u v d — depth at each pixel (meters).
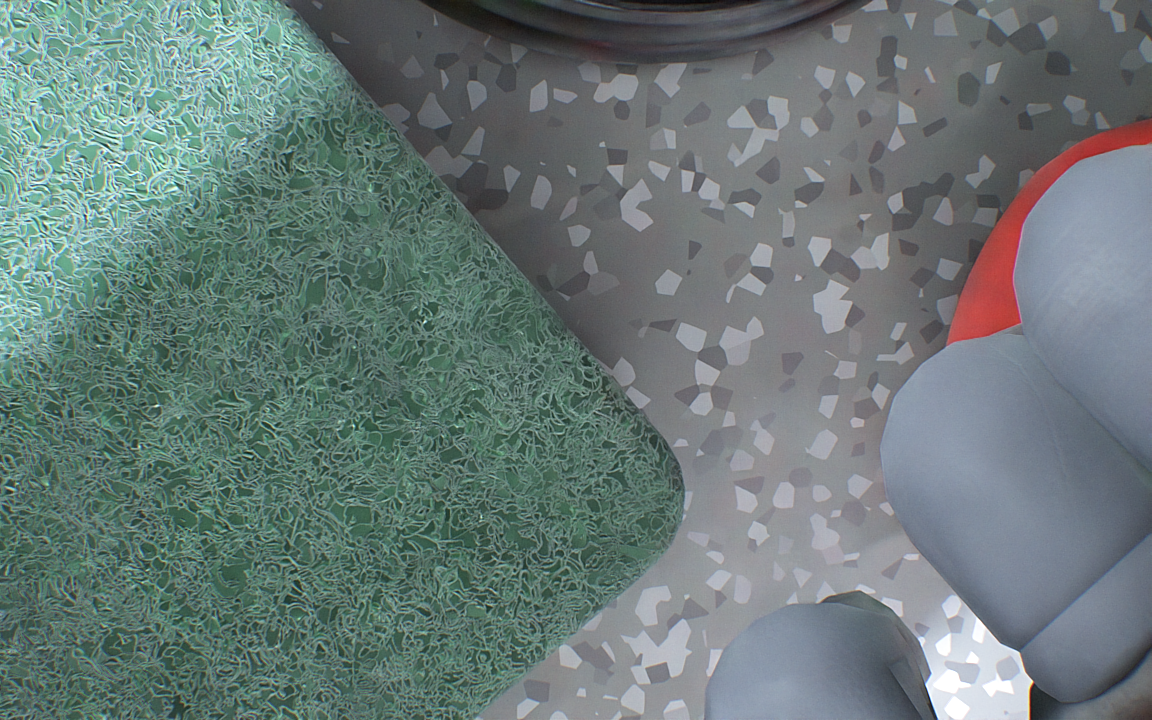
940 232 0.232
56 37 0.181
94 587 0.191
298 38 0.185
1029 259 0.093
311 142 0.186
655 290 0.228
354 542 0.194
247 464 0.191
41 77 0.181
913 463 0.104
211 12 0.183
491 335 0.193
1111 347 0.090
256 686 0.195
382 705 0.197
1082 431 0.102
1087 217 0.091
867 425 0.235
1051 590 0.101
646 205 0.226
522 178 0.223
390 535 0.194
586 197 0.225
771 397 0.232
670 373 0.230
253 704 0.195
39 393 0.186
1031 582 0.102
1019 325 0.111
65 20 0.181
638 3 0.208
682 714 0.238
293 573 0.194
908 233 0.232
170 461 0.190
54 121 0.182
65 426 0.187
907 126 0.229
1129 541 0.101
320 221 0.188
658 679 0.236
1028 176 0.233
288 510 0.192
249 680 0.195
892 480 0.106
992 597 0.103
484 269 0.191
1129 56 0.232
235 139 0.185
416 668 0.197
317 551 0.194
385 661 0.197
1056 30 0.230
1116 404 0.091
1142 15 0.232
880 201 0.230
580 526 0.197
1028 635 0.103
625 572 0.199
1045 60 0.231
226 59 0.184
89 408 0.187
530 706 0.234
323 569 0.194
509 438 0.195
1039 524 0.101
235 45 0.184
